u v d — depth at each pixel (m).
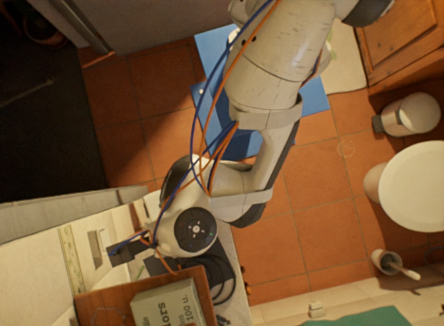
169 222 0.606
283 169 2.051
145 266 1.183
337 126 2.057
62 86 2.056
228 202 0.654
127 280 1.154
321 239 2.043
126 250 0.734
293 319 1.748
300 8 0.461
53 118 2.052
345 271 2.039
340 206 2.047
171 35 1.965
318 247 2.042
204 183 0.604
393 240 2.043
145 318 0.692
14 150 2.048
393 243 2.043
